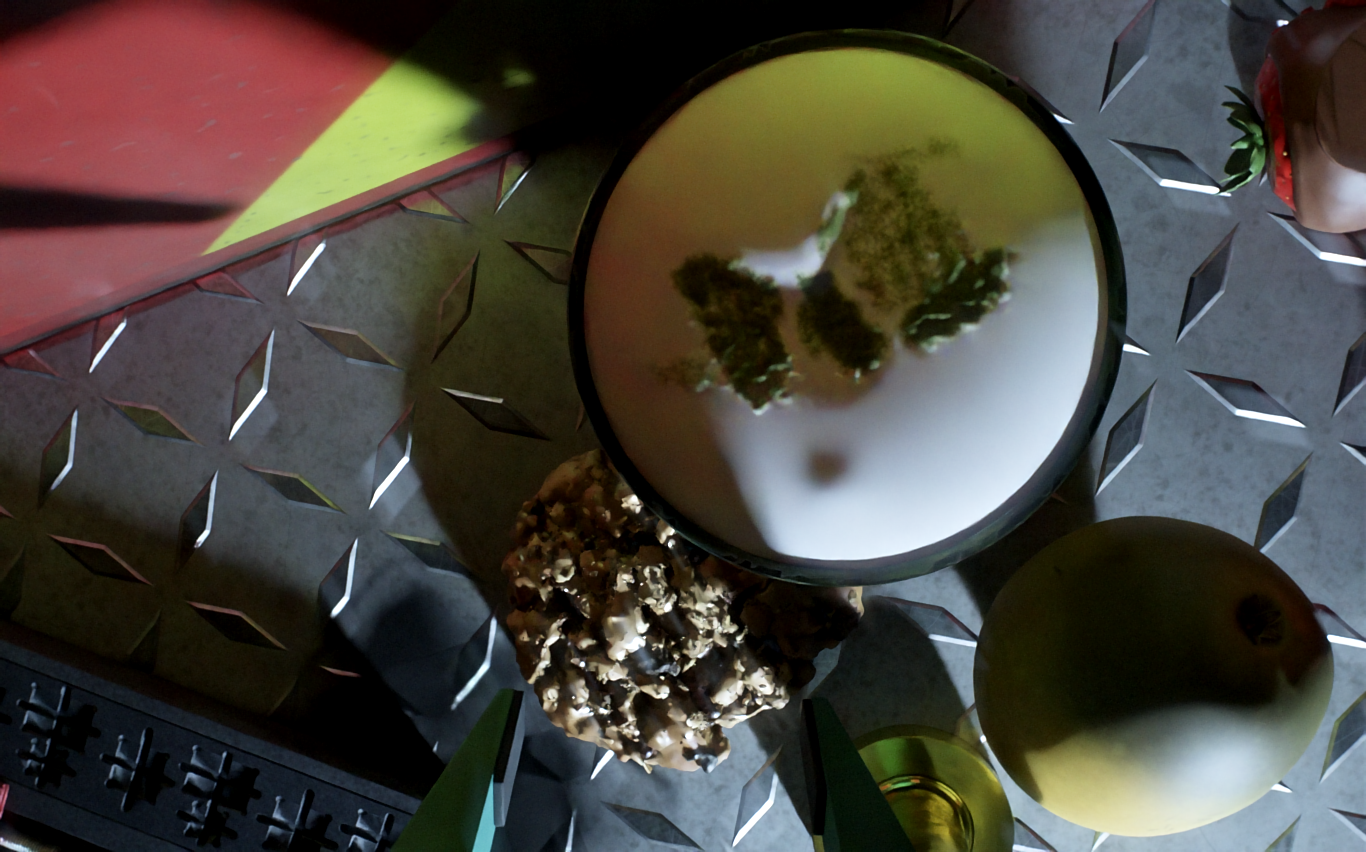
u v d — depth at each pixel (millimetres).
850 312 167
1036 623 255
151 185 224
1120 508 310
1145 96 297
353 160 262
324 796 325
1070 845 322
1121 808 250
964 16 298
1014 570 314
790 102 166
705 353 169
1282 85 255
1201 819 251
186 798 329
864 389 167
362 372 324
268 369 326
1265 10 292
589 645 311
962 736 321
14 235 223
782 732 325
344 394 325
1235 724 228
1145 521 260
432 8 185
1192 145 297
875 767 315
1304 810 315
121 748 329
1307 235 297
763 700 315
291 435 328
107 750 329
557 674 318
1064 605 250
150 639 339
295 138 228
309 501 330
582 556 308
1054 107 299
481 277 317
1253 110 269
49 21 141
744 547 178
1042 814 322
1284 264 299
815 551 176
